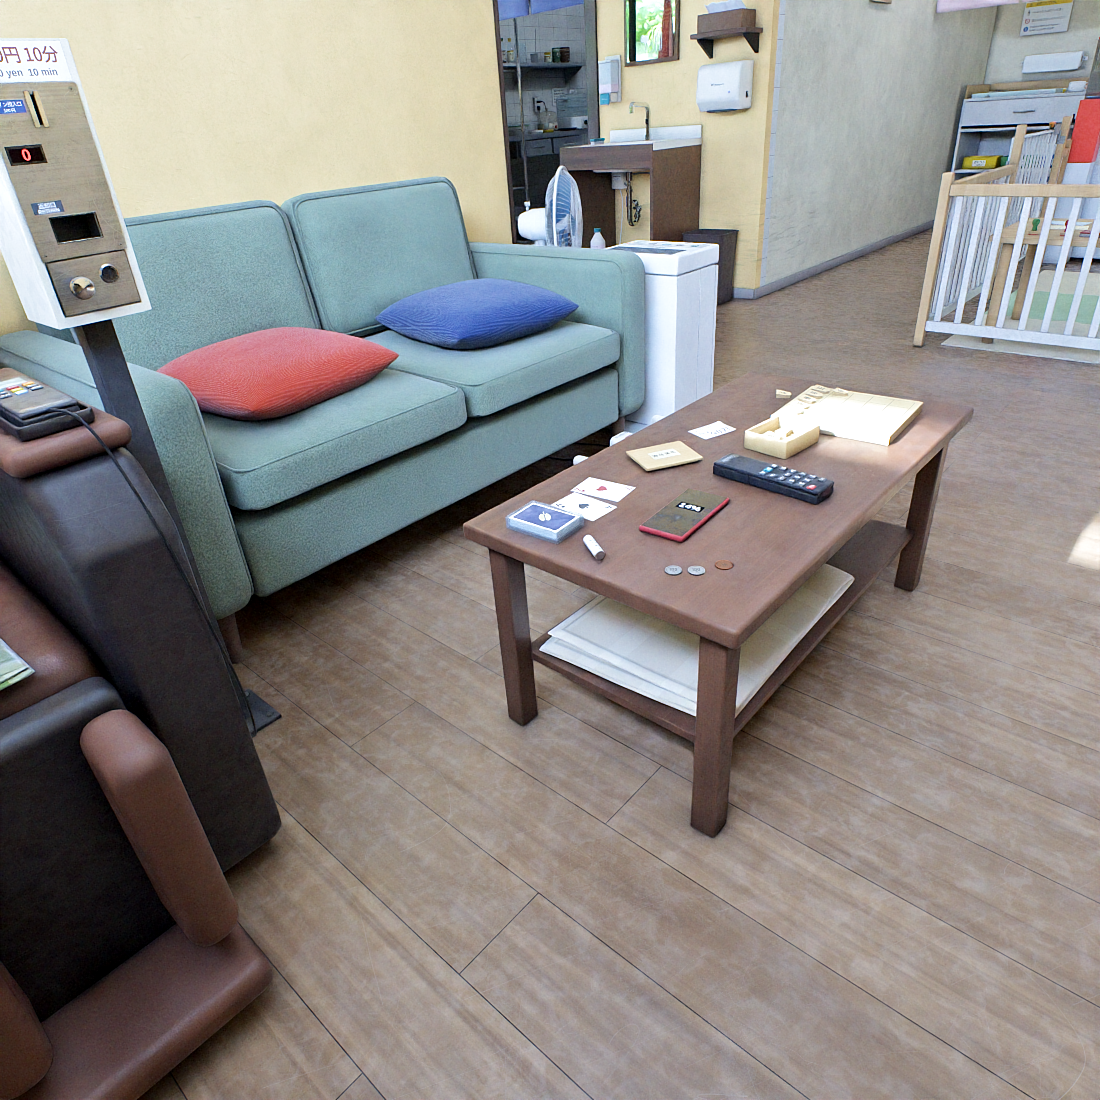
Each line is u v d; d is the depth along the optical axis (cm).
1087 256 260.7
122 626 82.0
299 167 211.4
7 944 78.6
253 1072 84.9
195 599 87.0
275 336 159.7
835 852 104.8
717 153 388.2
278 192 209.2
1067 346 296.2
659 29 379.1
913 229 556.2
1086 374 268.1
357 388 164.1
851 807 111.3
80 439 79.0
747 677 114.7
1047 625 145.2
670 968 92.2
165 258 166.2
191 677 90.1
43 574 90.1
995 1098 77.5
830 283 430.0
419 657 150.7
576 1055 84.3
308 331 164.5
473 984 92.2
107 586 79.5
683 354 222.5
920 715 126.7
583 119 691.3
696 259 212.8
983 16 539.8
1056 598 152.6
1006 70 568.5
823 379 282.7
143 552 81.4
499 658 148.6
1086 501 187.0
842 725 126.1
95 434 77.3
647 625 127.9
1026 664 135.9
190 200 192.8
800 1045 83.5
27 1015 72.1
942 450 141.8
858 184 464.6
